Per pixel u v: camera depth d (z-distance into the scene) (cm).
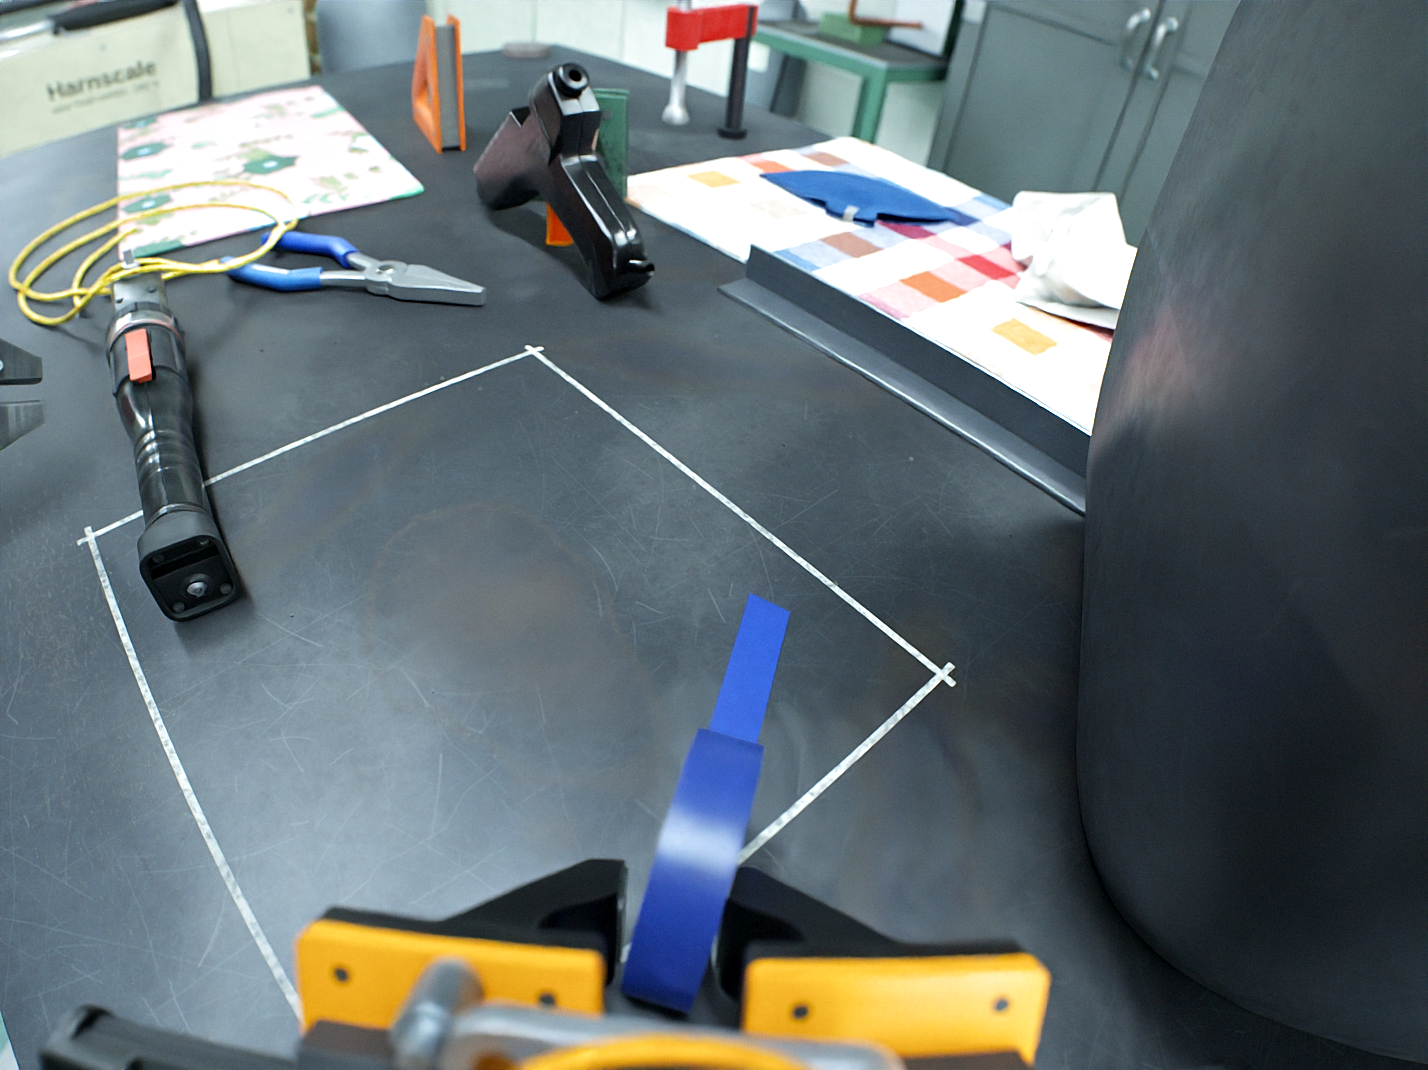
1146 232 23.4
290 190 49.0
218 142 56.7
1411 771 9.0
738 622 26.4
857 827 21.5
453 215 47.6
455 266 42.4
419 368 34.8
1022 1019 9.7
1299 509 10.9
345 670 23.2
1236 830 12.6
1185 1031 17.7
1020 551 30.5
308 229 44.9
